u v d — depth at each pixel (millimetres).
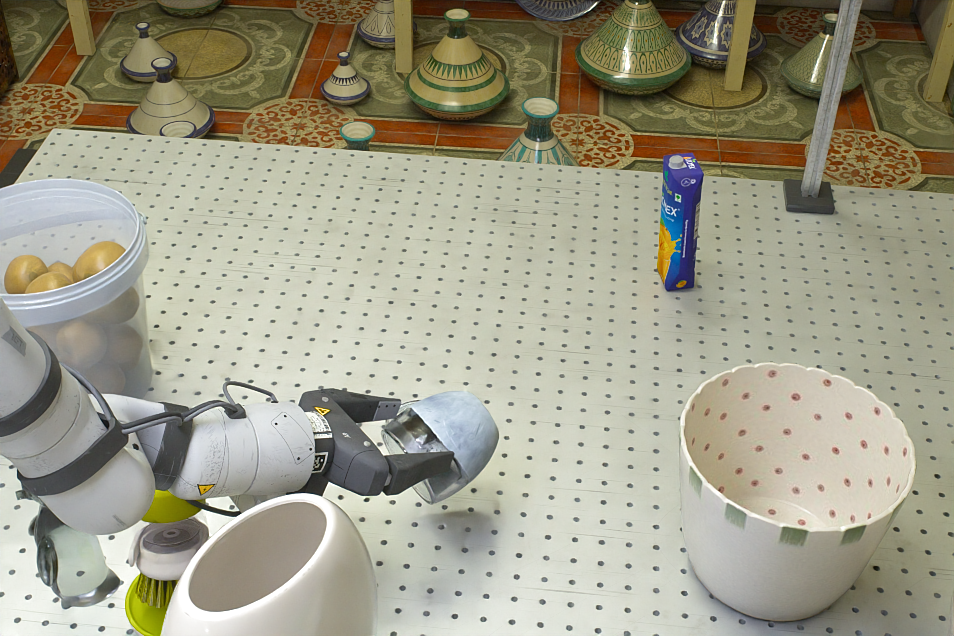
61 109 3452
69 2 3582
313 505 938
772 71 3678
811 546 1017
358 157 1703
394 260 1528
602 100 3534
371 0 3992
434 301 1469
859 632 1123
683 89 3589
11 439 814
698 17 3649
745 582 1080
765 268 1527
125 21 3856
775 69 3688
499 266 1522
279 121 3422
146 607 1104
